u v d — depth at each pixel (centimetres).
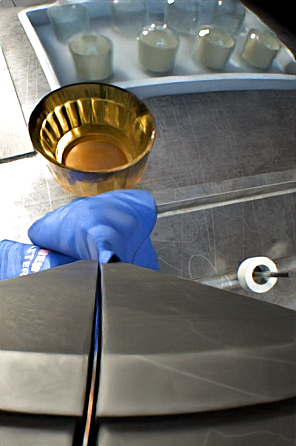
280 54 23.0
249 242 25.1
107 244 11.2
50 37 32.2
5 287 5.3
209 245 26.0
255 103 26.3
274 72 25.1
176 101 28.6
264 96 26.0
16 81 33.0
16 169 32.0
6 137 32.1
